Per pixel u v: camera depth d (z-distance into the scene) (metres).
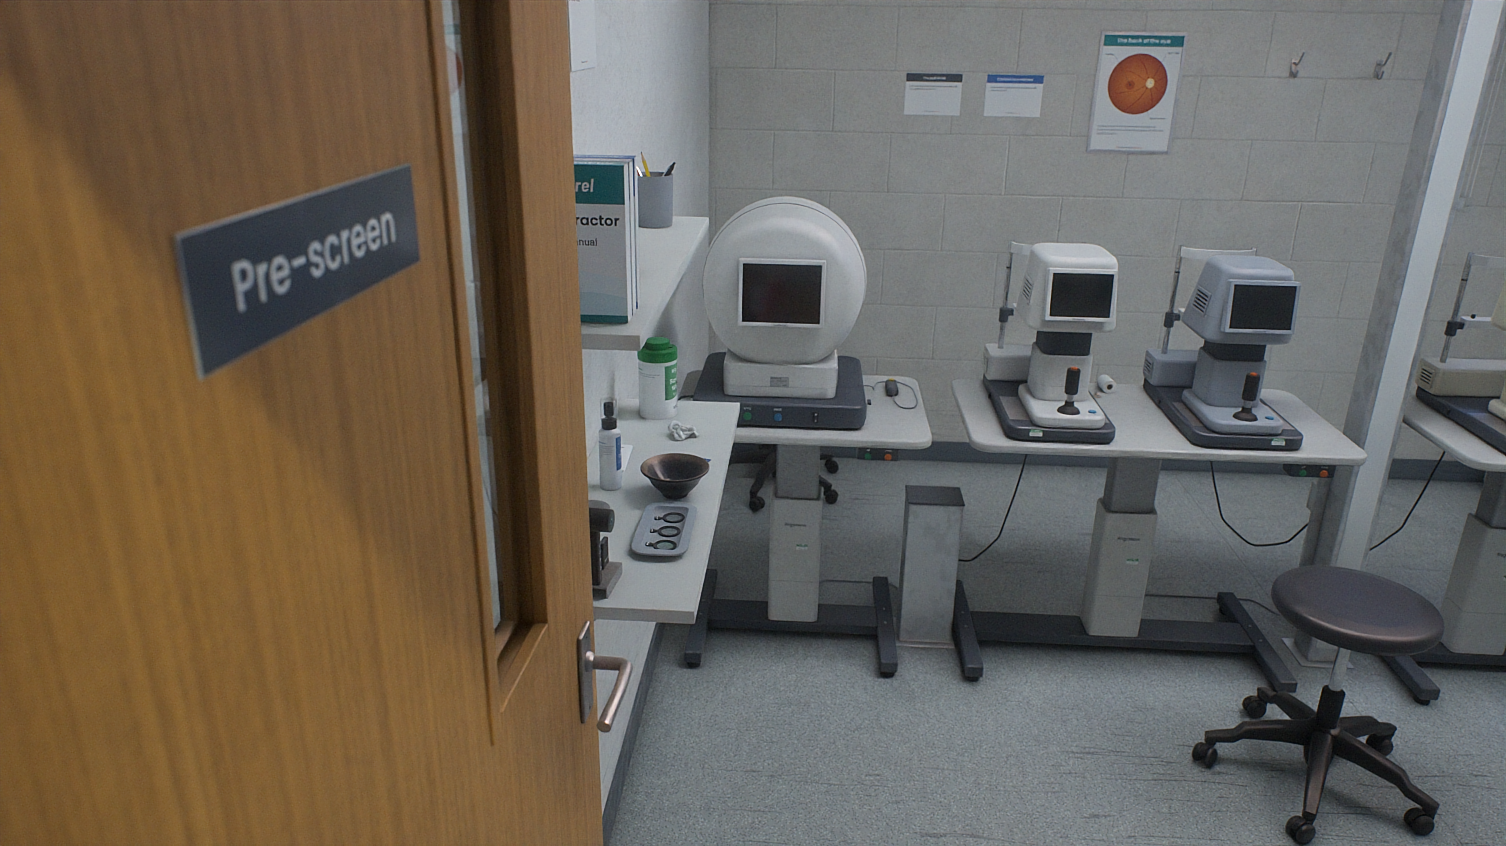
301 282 0.576
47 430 0.401
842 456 4.553
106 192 0.426
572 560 1.209
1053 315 2.672
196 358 0.488
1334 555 3.011
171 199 0.467
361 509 0.668
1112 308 2.658
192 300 0.482
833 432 2.786
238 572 0.534
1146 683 3.025
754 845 2.409
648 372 2.221
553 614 1.124
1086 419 2.707
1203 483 4.356
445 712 0.832
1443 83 2.563
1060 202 4.123
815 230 2.679
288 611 0.585
